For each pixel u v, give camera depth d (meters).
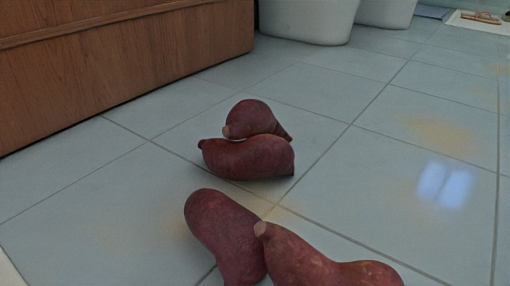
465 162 0.564
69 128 0.652
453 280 0.355
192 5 0.808
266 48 1.155
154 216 0.443
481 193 0.488
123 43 0.687
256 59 1.042
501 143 0.621
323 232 0.423
